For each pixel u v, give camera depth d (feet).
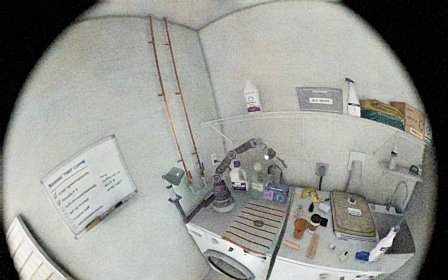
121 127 1.685
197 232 2.968
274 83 2.378
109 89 1.243
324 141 2.414
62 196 0.913
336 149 2.282
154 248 2.544
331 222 1.845
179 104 2.590
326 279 1.299
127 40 0.927
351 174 2.108
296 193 2.939
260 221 2.482
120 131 1.689
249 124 3.449
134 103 1.748
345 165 2.271
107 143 1.522
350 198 1.854
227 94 3.253
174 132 2.524
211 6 0.927
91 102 1.062
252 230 2.334
